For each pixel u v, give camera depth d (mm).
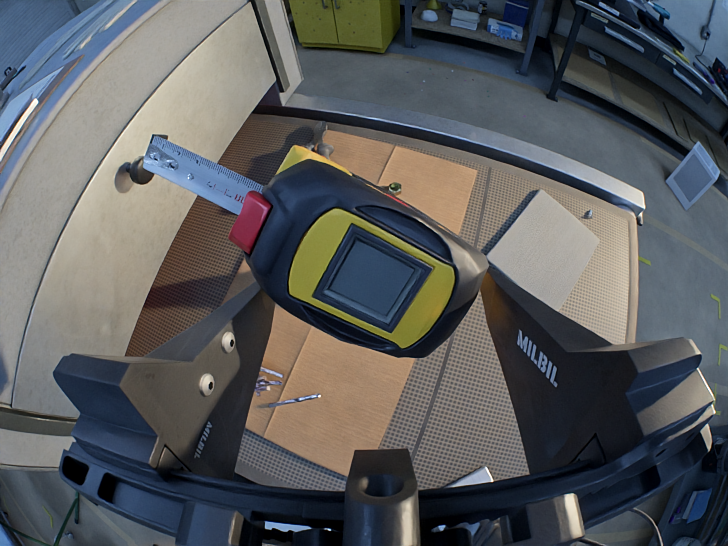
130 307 389
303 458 415
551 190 523
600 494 50
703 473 707
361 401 433
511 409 412
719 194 1395
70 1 1879
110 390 51
